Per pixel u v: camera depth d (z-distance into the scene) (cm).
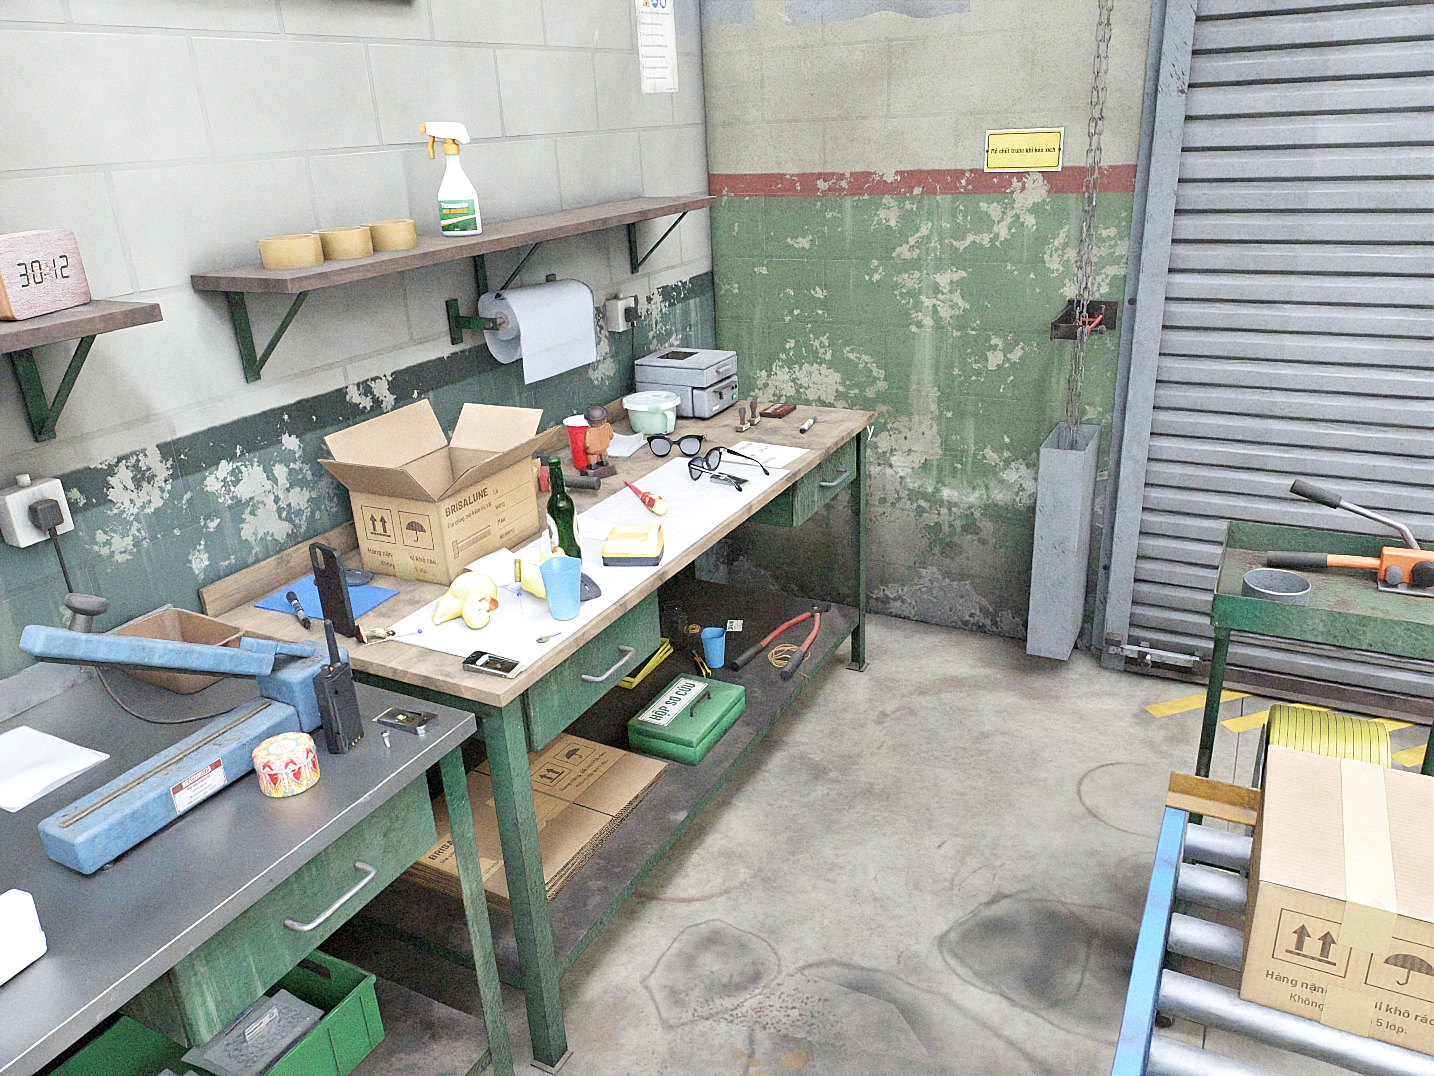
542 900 184.0
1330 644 167.2
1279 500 286.2
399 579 204.9
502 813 175.3
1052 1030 198.2
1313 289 263.7
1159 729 289.7
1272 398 277.0
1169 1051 119.9
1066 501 290.4
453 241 211.5
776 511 267.7
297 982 184.3
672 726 251.8
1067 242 291.9
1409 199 248.2
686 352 310.1
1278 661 300.1
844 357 334.8
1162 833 154.1
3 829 135.8
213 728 144.7
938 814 259.7
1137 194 278.9
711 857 248.7
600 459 256.7
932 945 219.6
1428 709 285.8
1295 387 273.4
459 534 200.9
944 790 268.7
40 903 122.2
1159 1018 197.4
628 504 237.4
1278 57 250.6
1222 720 292.4
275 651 148.4
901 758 282.6
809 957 218.1
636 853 220.7
